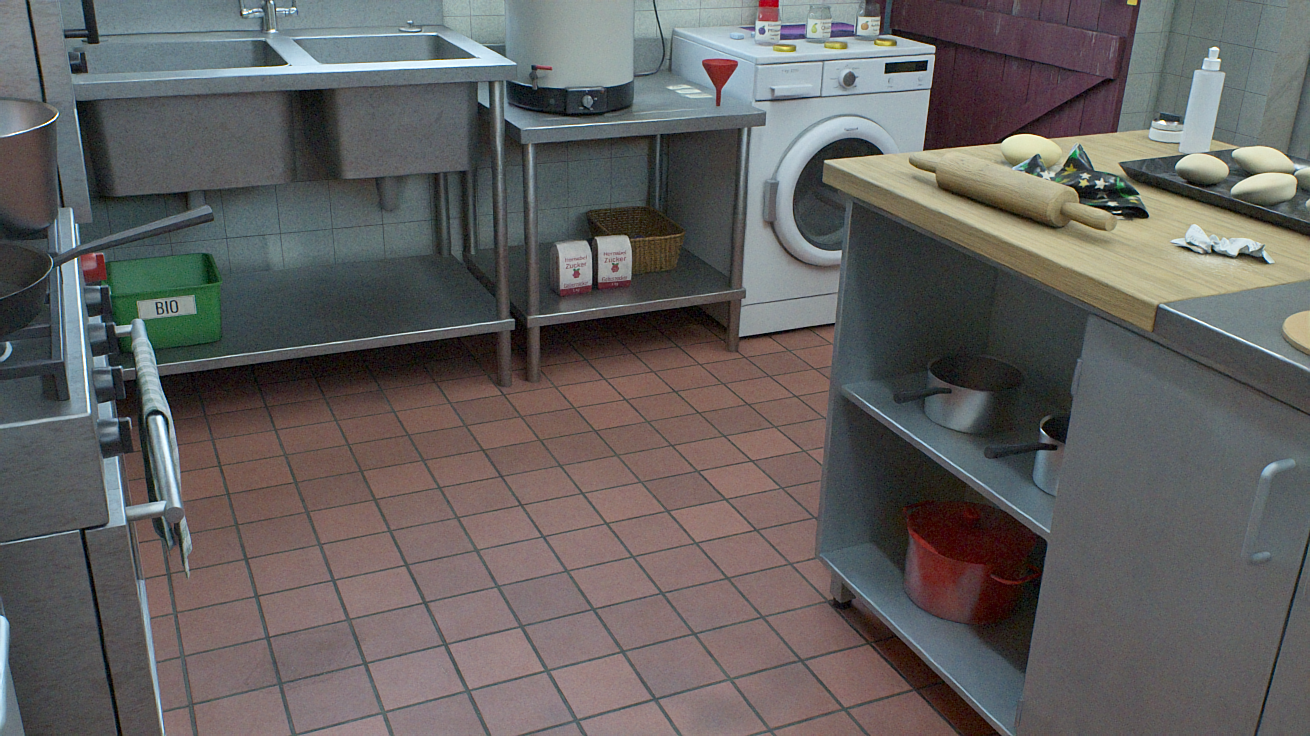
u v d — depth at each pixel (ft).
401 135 10.233
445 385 11.286
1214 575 4.998
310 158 11.903
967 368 7.396
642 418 10.749
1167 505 5.168
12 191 5.229
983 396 6.898
